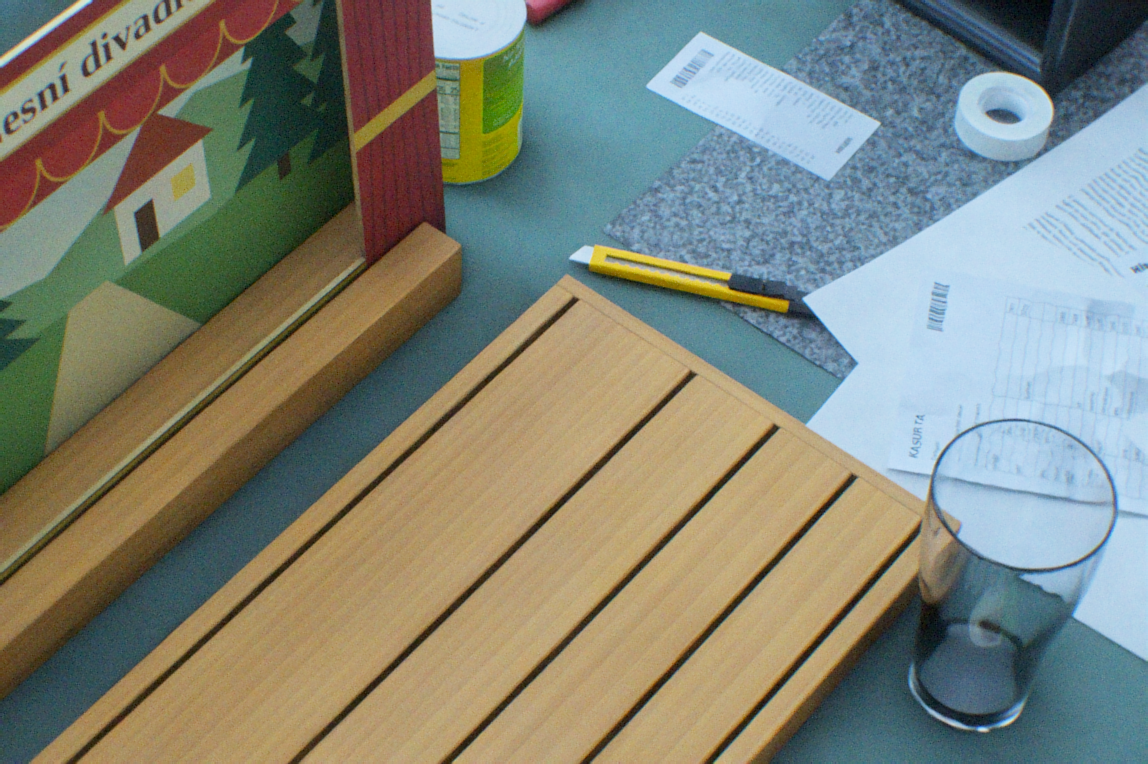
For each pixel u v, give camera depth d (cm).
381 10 126.3
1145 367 138.9
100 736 120.3
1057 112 151.8
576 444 131.5
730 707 121.7
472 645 123.6
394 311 136.2
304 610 124.6
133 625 127.1
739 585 126.2
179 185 126.8
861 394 137.5
